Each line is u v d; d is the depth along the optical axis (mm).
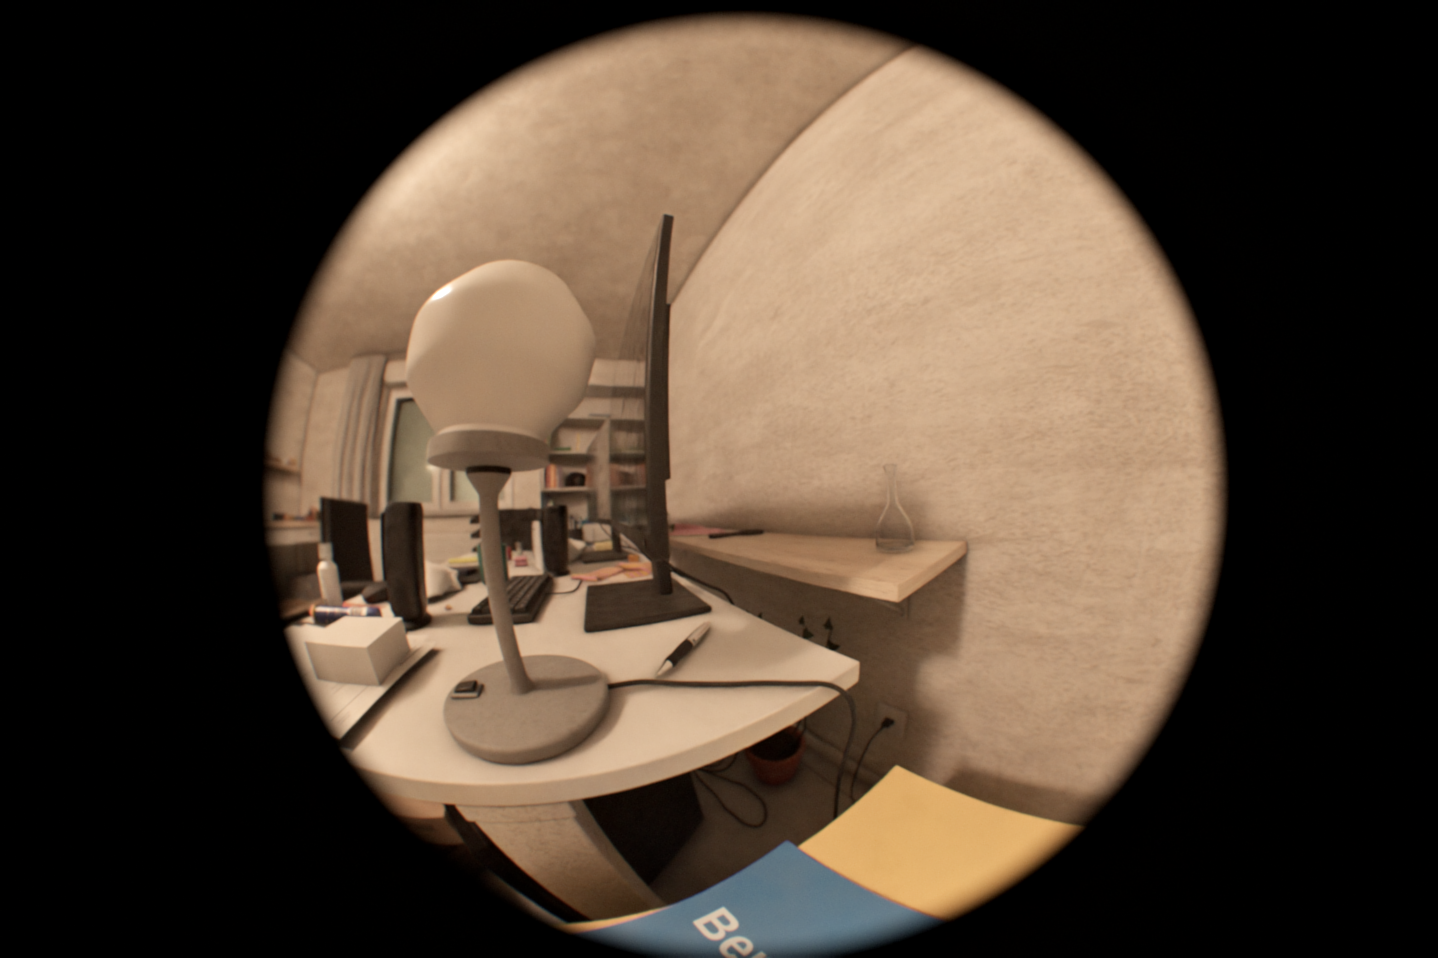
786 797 519
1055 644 258
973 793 278
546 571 630
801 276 752
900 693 514
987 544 395
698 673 239
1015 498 353
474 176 403
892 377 550
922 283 446
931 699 445
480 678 151
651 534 199
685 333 1608
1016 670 309
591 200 848
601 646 286
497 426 142
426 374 99
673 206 1010
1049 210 162
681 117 501
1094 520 230
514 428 153
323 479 767
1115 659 152
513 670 150
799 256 747
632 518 288
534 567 722
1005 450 365
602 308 1769
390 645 117
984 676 360
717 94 403
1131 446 170
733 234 1097
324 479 777
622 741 139
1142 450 153
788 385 844
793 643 291
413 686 112
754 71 294
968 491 428
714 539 856
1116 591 182
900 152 354
